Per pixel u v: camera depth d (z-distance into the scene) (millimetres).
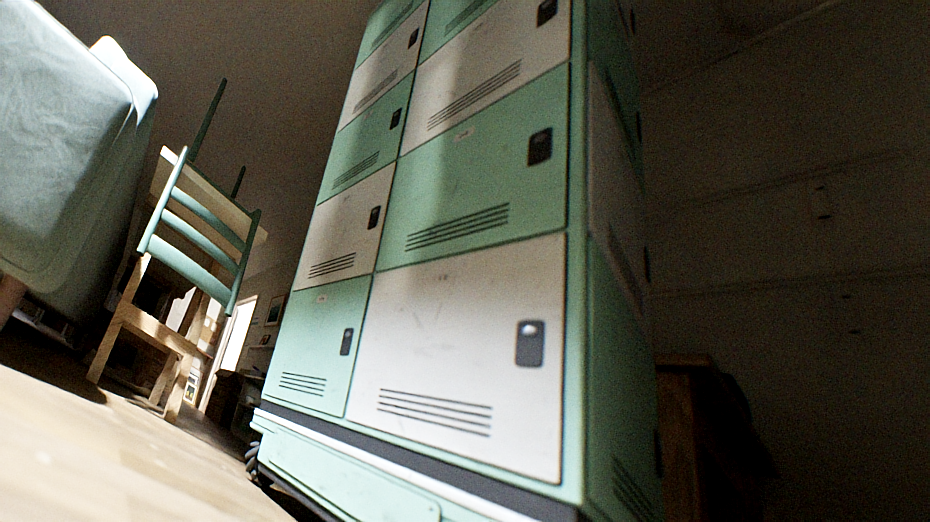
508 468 321
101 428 432
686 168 1247
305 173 2861
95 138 549
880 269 847
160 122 3214
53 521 174
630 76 567
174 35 2350
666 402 707
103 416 516
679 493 649
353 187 784
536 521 294
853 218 907
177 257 846
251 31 2069
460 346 409
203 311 1133
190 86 2665
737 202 1103
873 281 849
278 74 2221
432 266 494
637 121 555
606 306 352
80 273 765
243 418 3033
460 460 362
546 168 404
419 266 515
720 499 873
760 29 1196
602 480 292
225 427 3497
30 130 504
